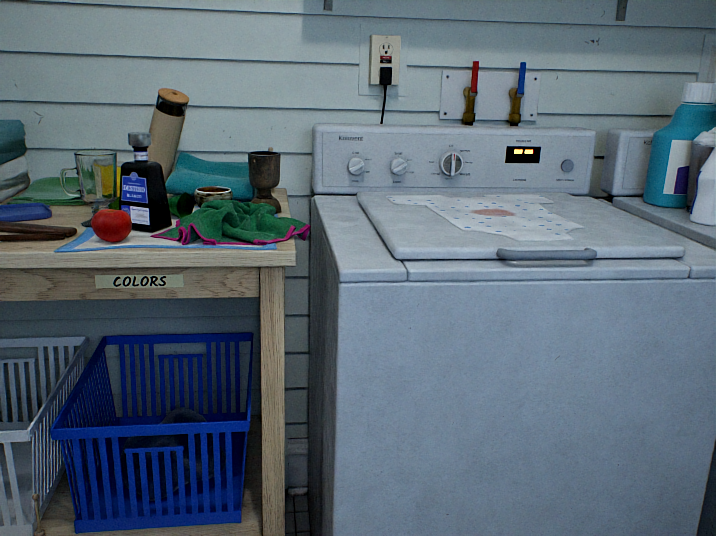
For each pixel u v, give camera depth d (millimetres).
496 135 1633
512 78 1769
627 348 1164
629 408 1201
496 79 1764
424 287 1083
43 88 1639
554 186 1689
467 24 1727
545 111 1812
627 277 1125
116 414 1910
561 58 1778
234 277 1250
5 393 1753
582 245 1154
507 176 1666
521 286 1105
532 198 1525
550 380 1163
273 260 1209
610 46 1788
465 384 1145
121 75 1655
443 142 1620
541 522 1248
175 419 1650
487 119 1792
